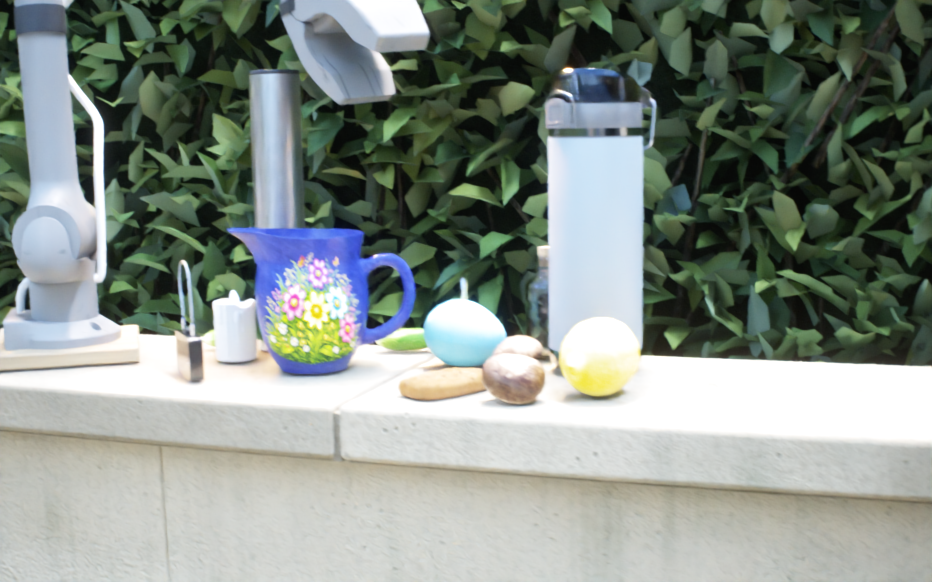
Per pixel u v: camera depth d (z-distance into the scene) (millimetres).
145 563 1072
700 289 1336
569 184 1009
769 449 840
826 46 1265
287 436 969
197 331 1423
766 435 840
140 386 1040
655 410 910
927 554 841
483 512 953
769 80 1264
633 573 918
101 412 1029
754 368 1052
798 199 1412
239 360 1126
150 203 1479
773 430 842
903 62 1320
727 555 891
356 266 1066
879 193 1275
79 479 1084
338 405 970
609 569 924
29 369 1124
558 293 1031
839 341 1251
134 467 1061
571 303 1022
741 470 849
